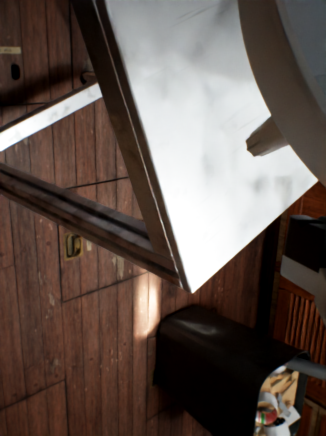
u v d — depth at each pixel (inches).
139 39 16.00
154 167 18.06
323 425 81.19
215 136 19.85
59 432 64.03
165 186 18.67
